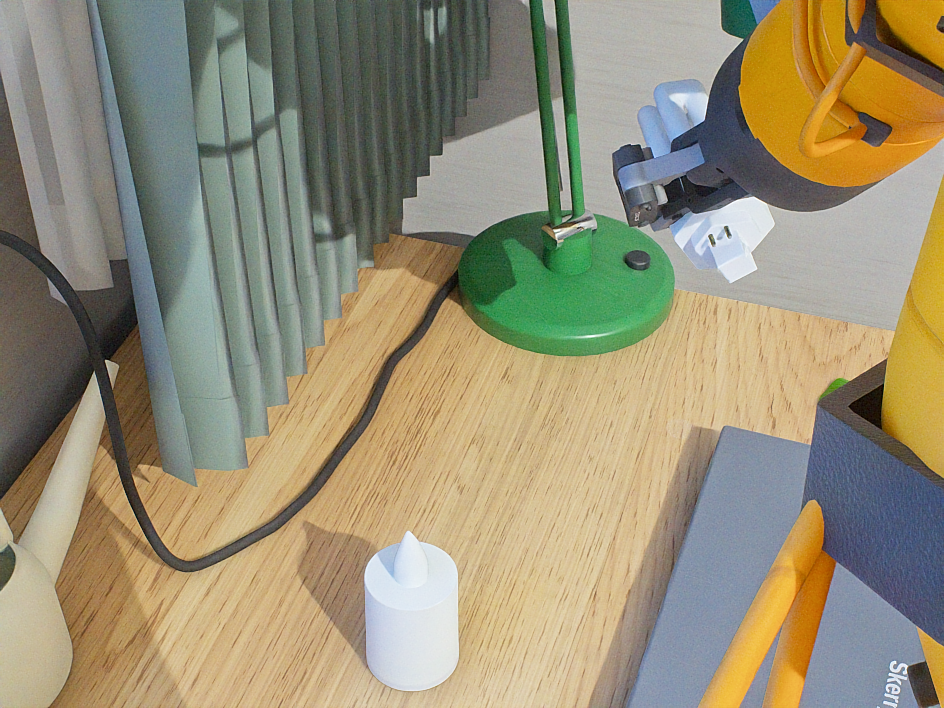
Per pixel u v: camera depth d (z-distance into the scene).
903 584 0.190
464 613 0.798
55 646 0.738
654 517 0.853
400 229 1.301
